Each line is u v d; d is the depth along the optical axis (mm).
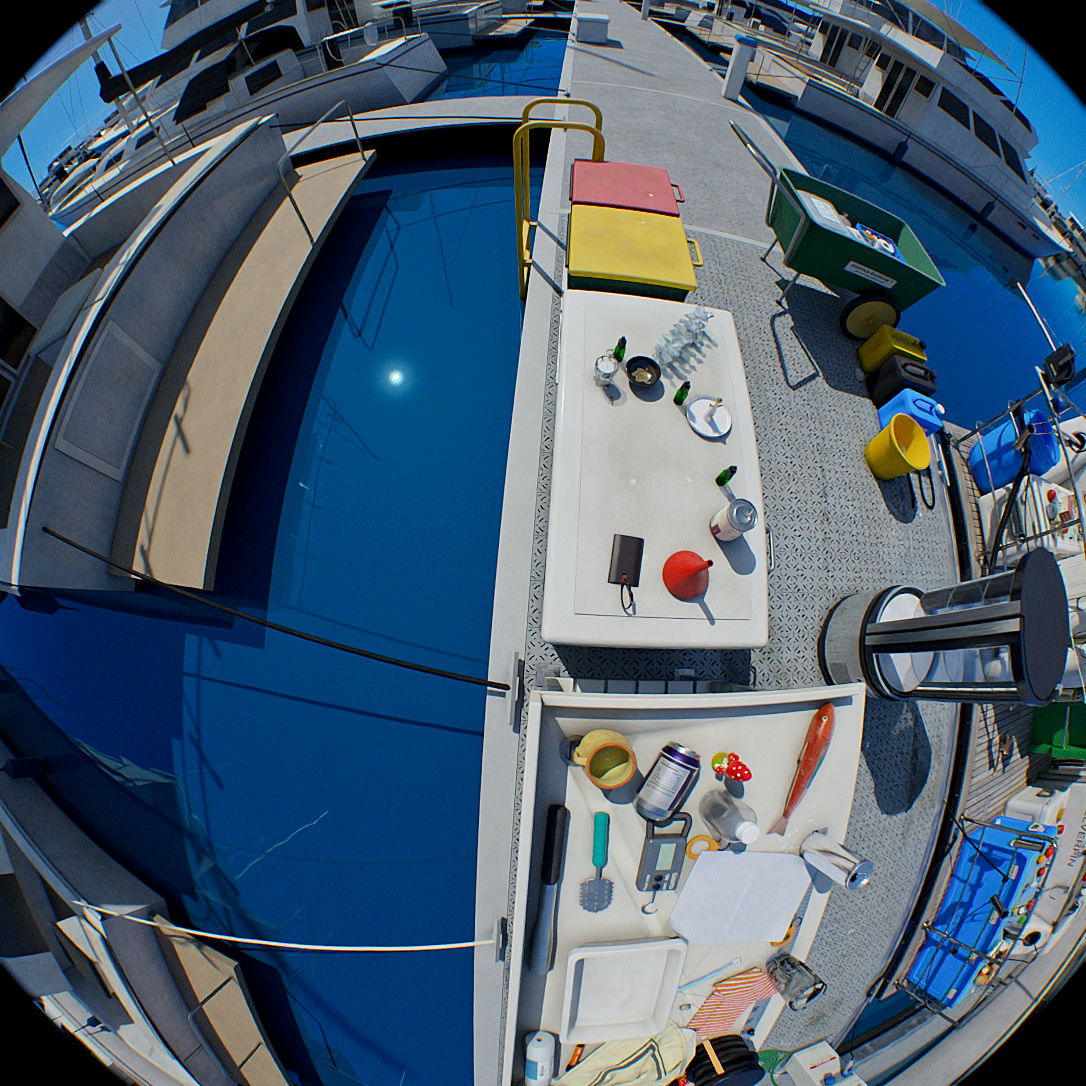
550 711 596
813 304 1939
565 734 588
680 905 502
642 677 1443
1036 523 1155
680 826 546
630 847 538
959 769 1302
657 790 509
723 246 2032
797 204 1242
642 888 492
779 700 564
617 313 1117
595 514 963
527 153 1636
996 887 676
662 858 506
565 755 581
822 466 1664
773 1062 728
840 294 1987
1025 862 579
